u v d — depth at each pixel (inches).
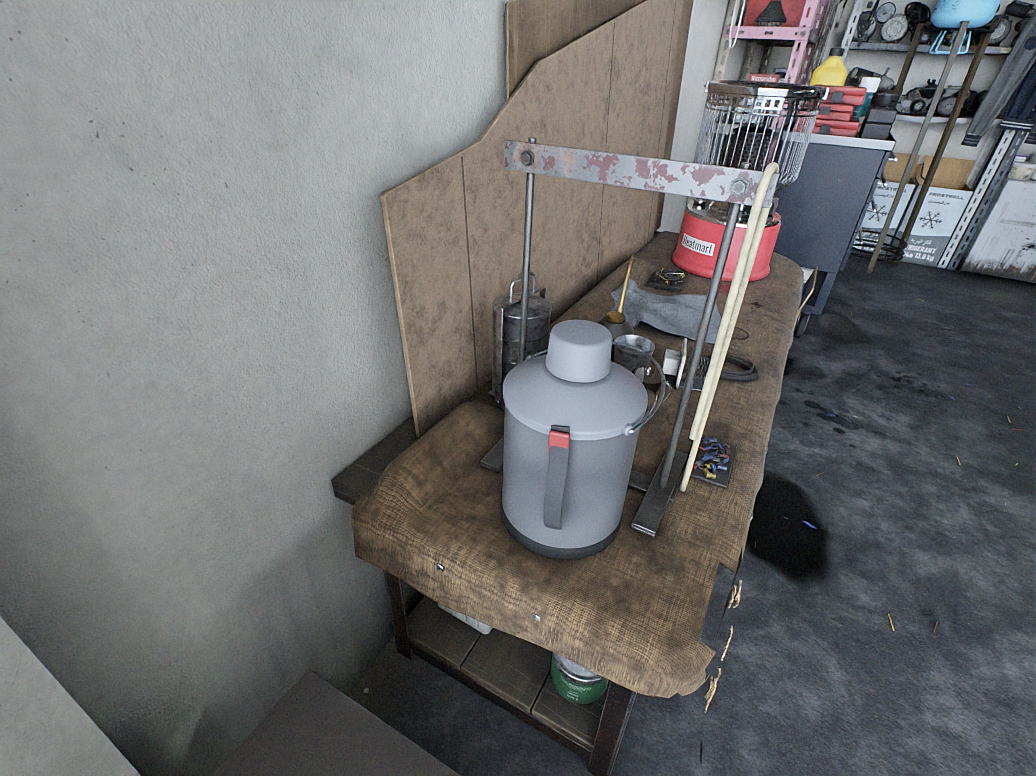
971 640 41.30
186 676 23.02
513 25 29.13
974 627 42.28
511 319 29.75
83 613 18.13
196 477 20.50
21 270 13.93
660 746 34.08
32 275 14.16
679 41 56.91
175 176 16.60
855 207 73.17
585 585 22.42
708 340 42.09
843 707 36.60
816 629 41.59
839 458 59.85
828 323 91.07
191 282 18.05
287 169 20.04
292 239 21.17
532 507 22.21
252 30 17.36
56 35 13.17
